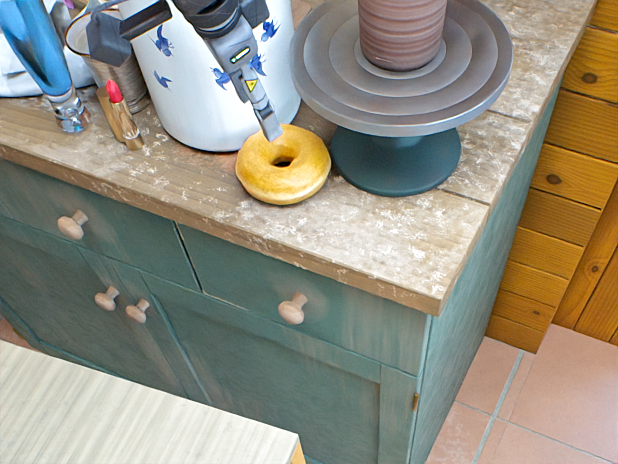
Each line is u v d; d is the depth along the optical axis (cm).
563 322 150.7
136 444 64.2
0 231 95.1
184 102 62.0
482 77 54.9
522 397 144.7
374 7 50.8
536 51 73.5
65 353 138.3
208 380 113.2
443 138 65.5
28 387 67.4
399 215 63.4
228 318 86.0
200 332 96.0
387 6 50.2
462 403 144.6
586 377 146.5
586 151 98.1
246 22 44.0
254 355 94.4
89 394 66.8
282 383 99.0
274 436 64.1
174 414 65.5
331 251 61.7
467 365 139.3
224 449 63.6
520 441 140.1
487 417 142.9
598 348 149.7
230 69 45.9
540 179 106.3
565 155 100.3
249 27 44.0
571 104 92.6
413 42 52.8
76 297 106.7
